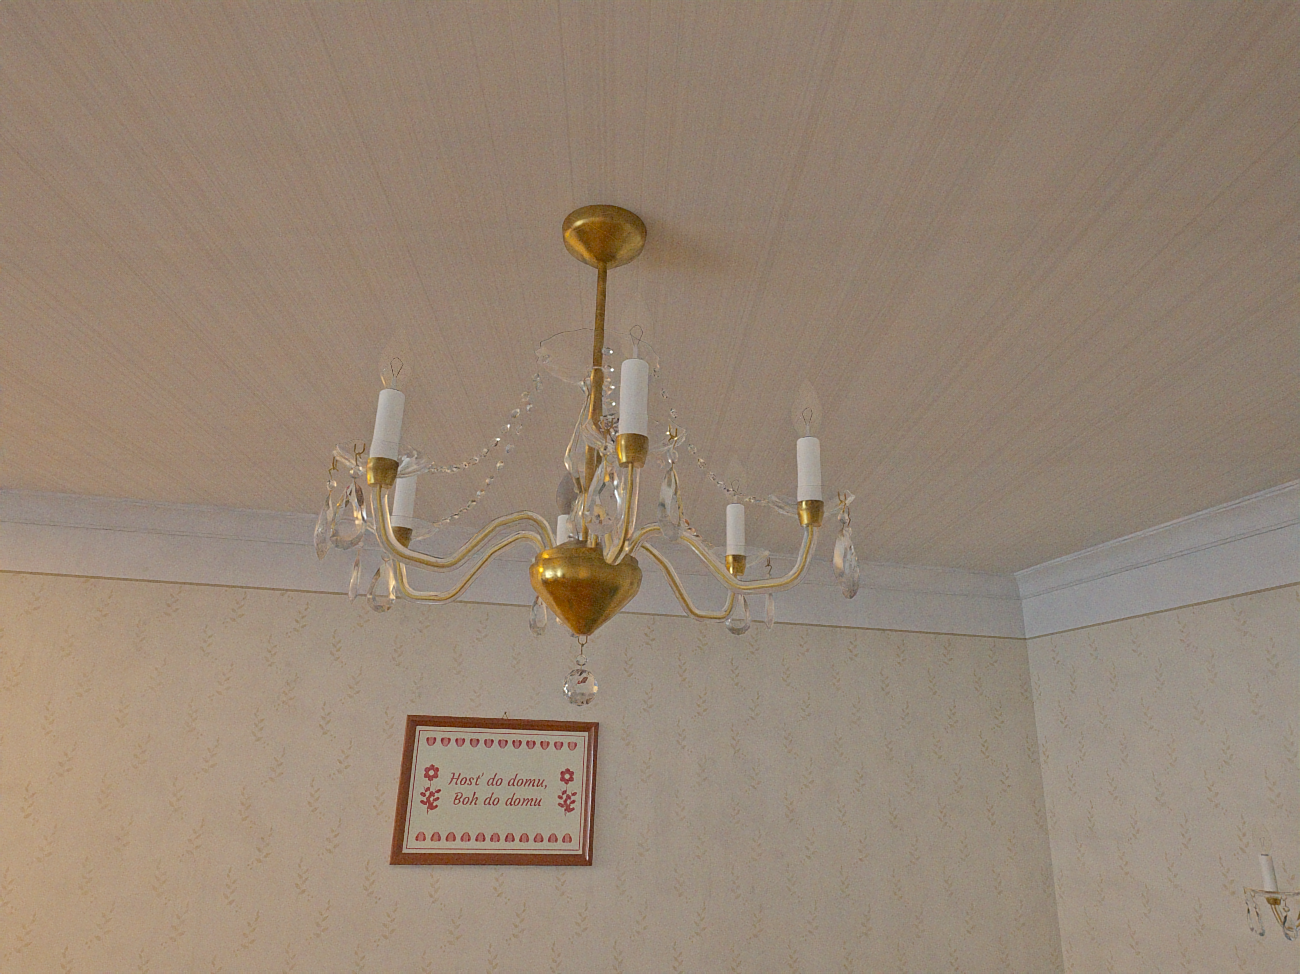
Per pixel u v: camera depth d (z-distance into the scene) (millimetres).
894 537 2416
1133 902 2277
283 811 2183
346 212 1037
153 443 1846
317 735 2255
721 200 994
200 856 2112
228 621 2294
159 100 866
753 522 2309
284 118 886
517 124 884
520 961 2196
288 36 784
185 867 2098
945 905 2485
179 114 885
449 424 1690
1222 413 1531
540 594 891
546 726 2379
